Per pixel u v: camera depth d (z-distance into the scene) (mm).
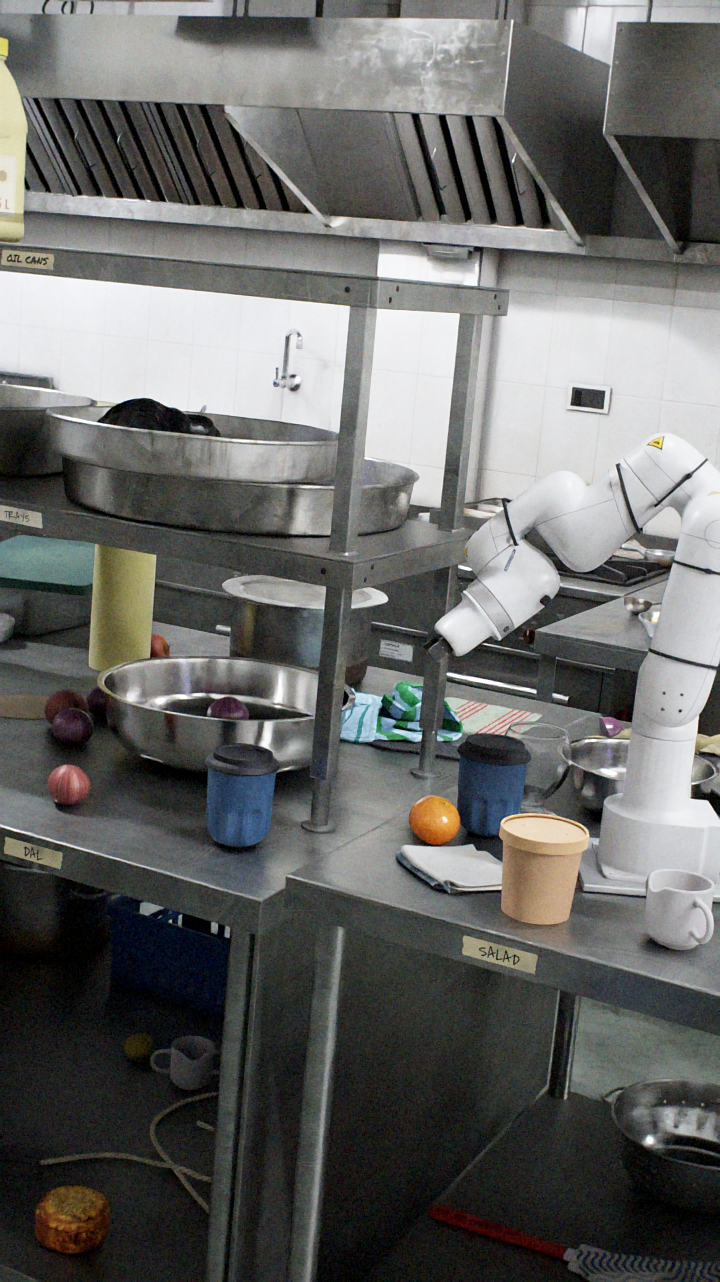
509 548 2009
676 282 5238
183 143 5560
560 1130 2804
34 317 6413
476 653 4821
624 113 4297
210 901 2016
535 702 3064
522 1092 3030
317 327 5850
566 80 4789
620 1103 2703
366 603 3021
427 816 2090
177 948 3121
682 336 5253
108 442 2199
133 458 2188
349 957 2260
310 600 3033
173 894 2040
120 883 2076
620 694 4701
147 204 5862
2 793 2283
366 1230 2482
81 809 2247
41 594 3201
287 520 2263
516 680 4774
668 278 5248
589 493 1983
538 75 4608
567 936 1850
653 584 4798
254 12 5220
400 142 5199
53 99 5668
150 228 6112
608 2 5213
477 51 4458
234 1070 2071
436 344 5485
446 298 2238
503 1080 2923
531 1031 3015
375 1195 2490
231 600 5187
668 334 5273
